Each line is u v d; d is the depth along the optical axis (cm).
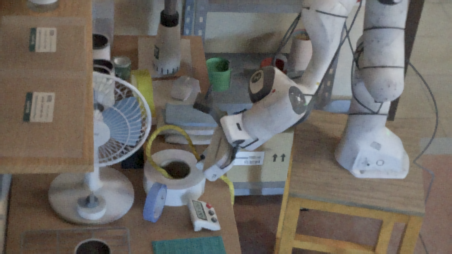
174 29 261.7
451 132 405.3
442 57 452.9
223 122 215.2
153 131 250.5
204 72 274.9
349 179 267.7
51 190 226.1
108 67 251.1
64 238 216.1
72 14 190.7
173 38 263.1
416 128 290.2
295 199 262.1
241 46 344.0
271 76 218.7
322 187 263.7
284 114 212.4
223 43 342.1
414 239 265.9
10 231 216.2
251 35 341.5
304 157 273.6
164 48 264.4
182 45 283.7
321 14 219.4
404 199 263.1
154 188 218.7
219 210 228.6
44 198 226.0
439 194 371.7
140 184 233.3
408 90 427.7
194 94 265.2
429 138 400.3
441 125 408.8
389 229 314.8
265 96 216.6
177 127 229.8
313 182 265.1
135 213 224.9
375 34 243.8
